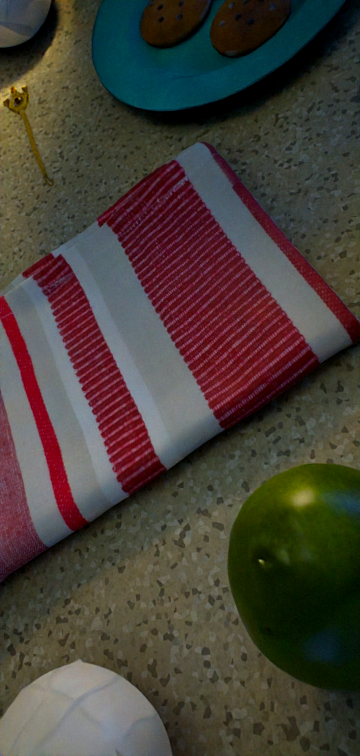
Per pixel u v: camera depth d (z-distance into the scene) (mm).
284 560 174
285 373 262
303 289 276
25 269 386
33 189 416
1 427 323
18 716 212
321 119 333
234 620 244
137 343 311
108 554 279
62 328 336
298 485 188
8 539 284
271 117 350
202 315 298
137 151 388
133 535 277
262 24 363
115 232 342
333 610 165
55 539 281
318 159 323
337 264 291
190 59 395
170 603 257
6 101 467
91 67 444
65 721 204
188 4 400
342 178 311
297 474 195
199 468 277
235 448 273
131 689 223
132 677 252
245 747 226
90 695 212
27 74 474
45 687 218
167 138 381
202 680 240
